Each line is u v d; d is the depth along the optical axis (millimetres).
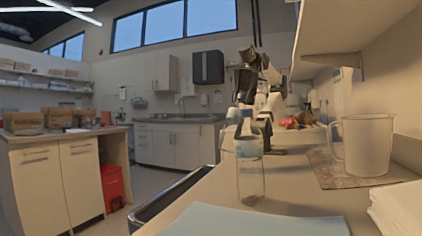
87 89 4290
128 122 4002
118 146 1887
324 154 663
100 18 4714
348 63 777
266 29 3258
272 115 821
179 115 3592
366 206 273
